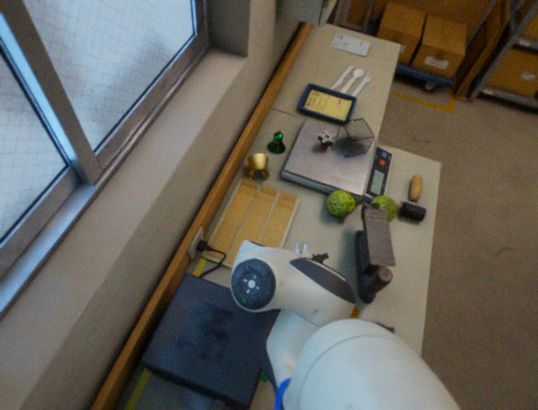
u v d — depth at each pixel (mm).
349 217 1062
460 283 1917
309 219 1045
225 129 949
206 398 773
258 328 724
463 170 2359
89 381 659
